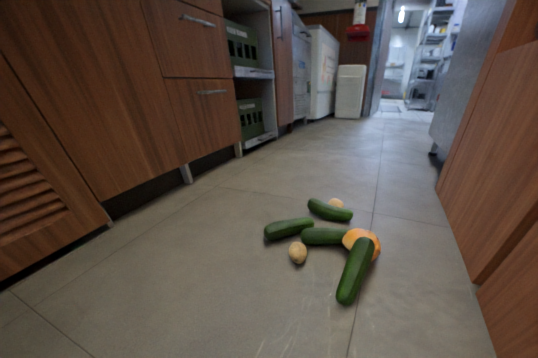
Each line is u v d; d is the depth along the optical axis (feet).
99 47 1.535
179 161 2.583
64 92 1.419
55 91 1.372
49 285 1.420
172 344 1.094
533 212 0.993
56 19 1.272
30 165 1.357
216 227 2.006
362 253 1.268
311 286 1.422
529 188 1.019
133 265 1.594
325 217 2.042
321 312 1.259
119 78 1.728
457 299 1.296
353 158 3.767
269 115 4.770
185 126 2.529
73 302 1.302
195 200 2.487
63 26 1.313
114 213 2.144
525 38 1.468
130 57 1.760
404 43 24.884
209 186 2.818
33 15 1.174
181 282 1.454
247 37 3.521
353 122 7.627
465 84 2.381
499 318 1.044
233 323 1.203
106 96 1.676
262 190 2.661
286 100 4.925
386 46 8.725
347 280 1.235
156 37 1.914
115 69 1.681
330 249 1.725
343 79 7.645
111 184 1.899
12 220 1.337
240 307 1.292
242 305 1.304
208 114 2.826
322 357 1.044
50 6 1.229
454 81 2.829
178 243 1.815
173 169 2.531
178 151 2.531
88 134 1.629
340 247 1.744
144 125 2.054
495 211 1.288
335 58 7.537
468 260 1.506
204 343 1.103
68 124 1.491
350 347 1.081
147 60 1.902
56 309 1.255
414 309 1.252
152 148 2.202
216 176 3.120
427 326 1.157
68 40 1.358
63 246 1.640
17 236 1.368
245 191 2.649
